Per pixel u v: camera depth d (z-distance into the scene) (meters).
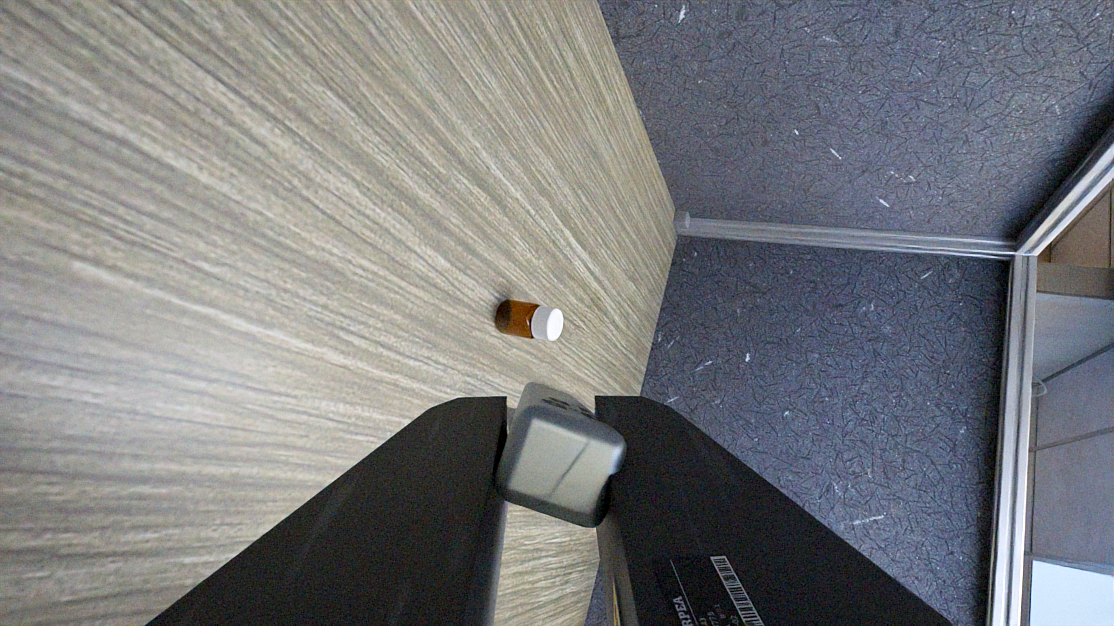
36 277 0.219
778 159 0.831
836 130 0.735
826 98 0.684
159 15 0.244
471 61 0.445
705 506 0.074
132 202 0.245
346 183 0.350
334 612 0.055
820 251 0.998
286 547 0.065
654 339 1.061
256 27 0.284
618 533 0.071
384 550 0.064
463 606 0.056
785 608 0.057
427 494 0.075
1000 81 0.592
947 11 0.532
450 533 0.067
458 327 0.482
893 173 0.789
